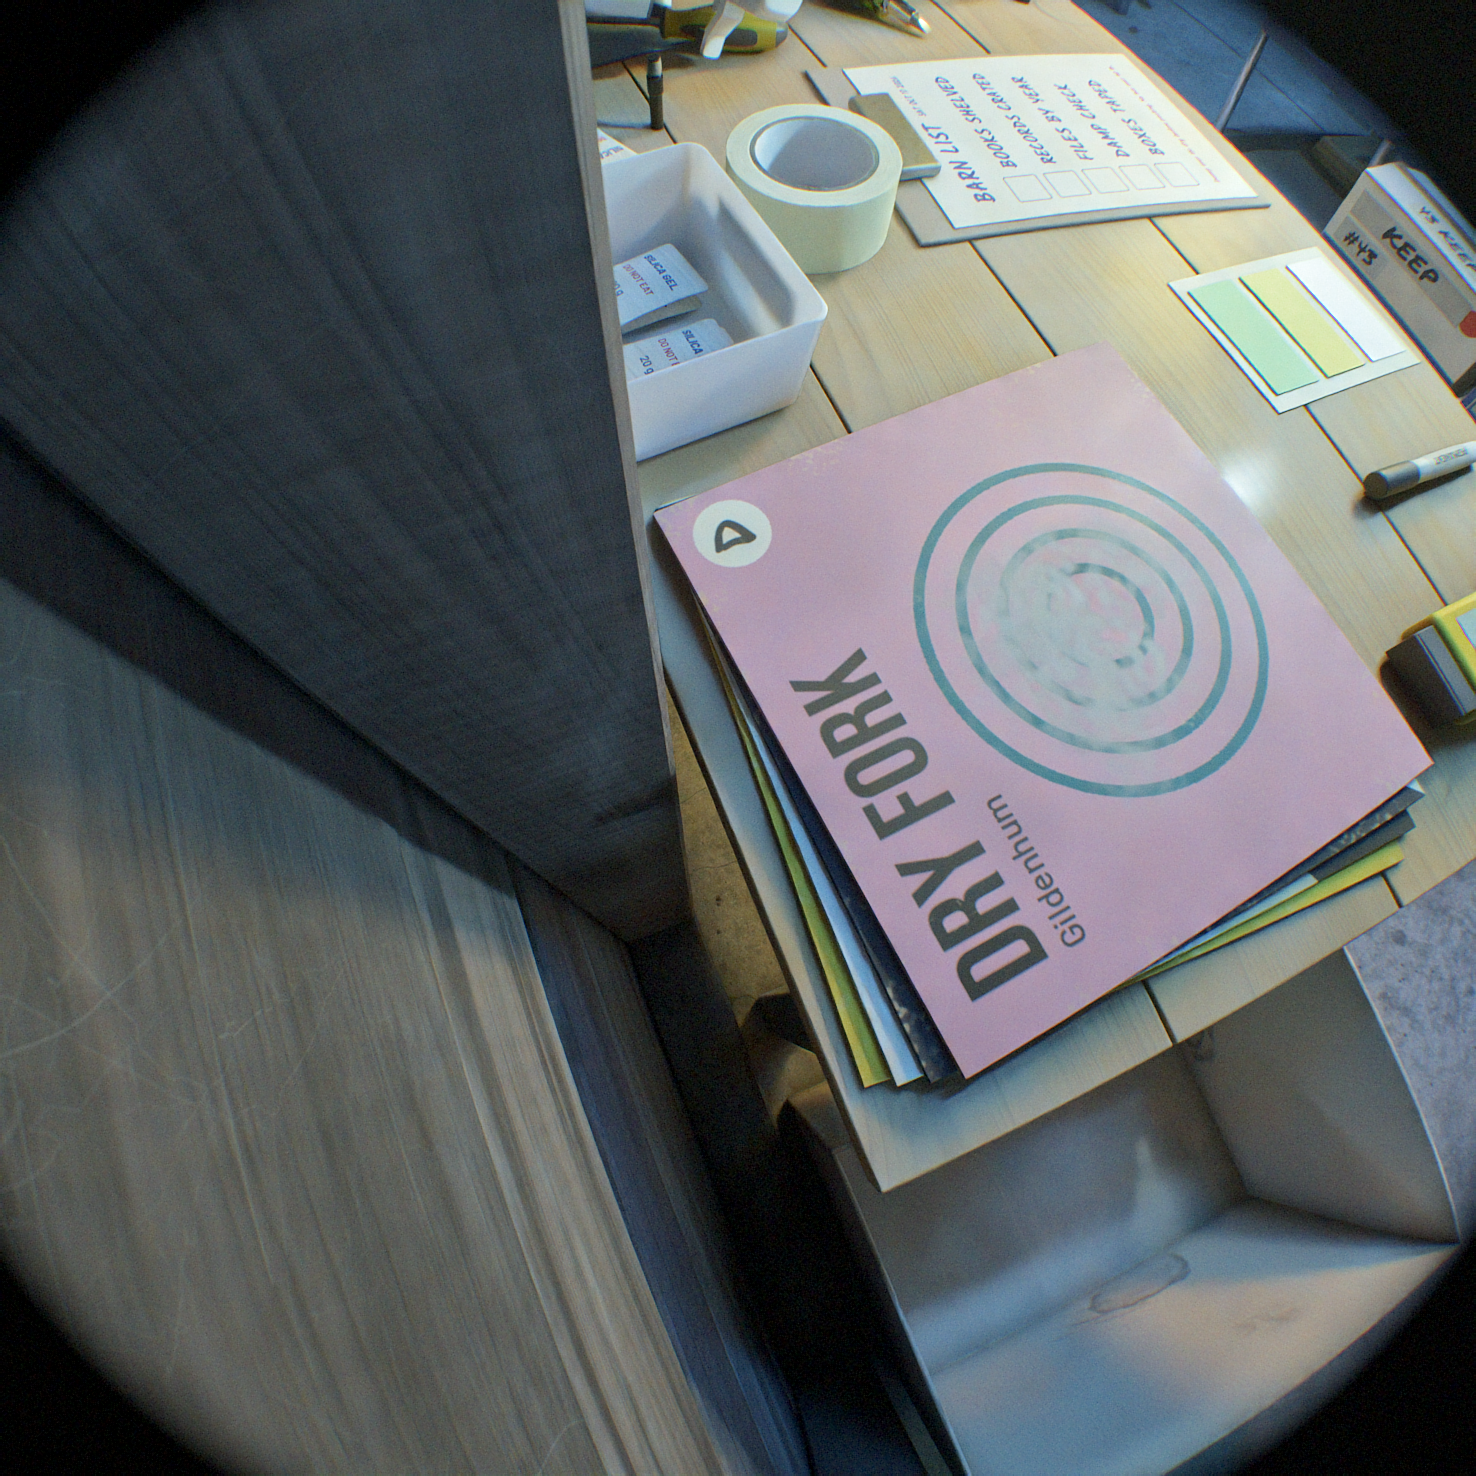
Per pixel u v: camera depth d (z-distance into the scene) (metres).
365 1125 0.147
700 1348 0.397
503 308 0.118
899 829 0.359
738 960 1.083
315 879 0.170
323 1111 0.134
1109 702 0.383
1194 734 0.379
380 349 0.115
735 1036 0.985
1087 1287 0.944
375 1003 0.176
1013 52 0.608
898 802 0.364
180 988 0.107
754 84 0.574
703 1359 0.391
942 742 0.374
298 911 0.156
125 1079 0.088
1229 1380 0.638
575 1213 0.282
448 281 0.110
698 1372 0.363
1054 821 0.363
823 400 0.462
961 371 0.473
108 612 0.121
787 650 0.389
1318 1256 0.761
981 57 0.595
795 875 0.363
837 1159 0.646
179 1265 0.082
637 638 0.238
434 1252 0.152
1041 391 0.450
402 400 0.126
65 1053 0.080
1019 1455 0.677
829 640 0.391
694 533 0.410
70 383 0.097
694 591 0.401
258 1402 0.083
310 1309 0.104
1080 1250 0.960
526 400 0.137
